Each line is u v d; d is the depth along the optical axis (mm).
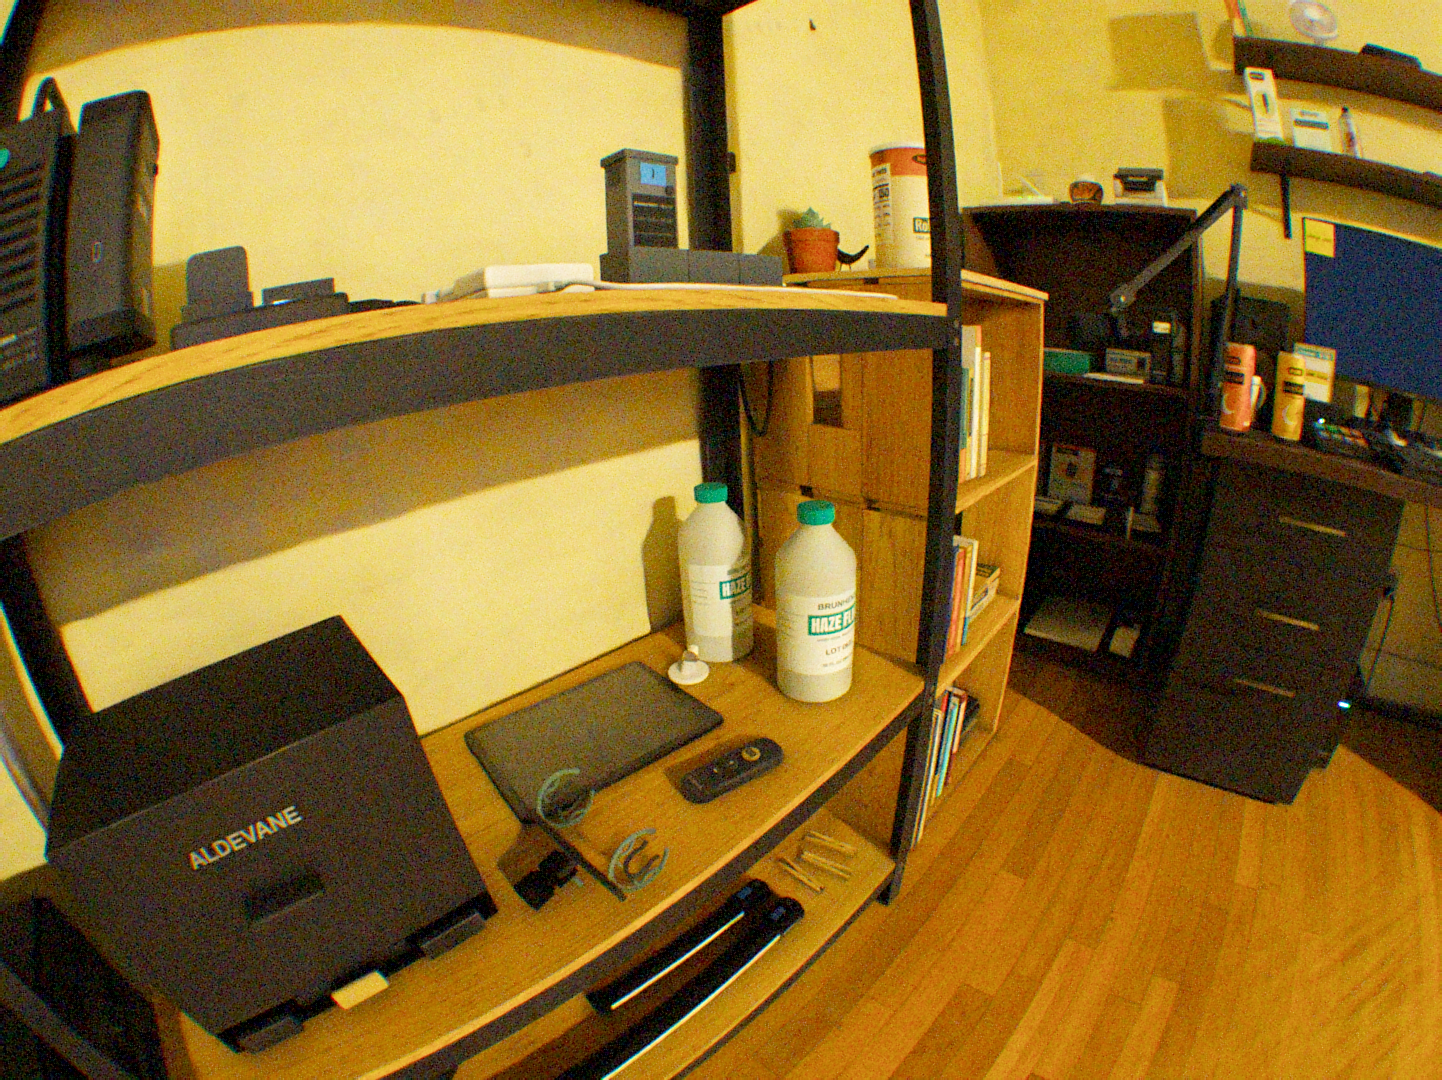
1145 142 1128
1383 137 590
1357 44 502
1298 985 423
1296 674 752
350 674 319
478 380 235
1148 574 1469
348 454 498
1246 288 1078
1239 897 644
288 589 470
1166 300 1231
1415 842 515
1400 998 257
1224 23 784
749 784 531
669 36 629
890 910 820
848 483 798
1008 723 1258
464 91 473
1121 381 1152
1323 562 689
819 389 981
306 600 486
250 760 228
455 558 609
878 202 693
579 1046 507
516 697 673
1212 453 772
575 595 742
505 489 640
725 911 696
